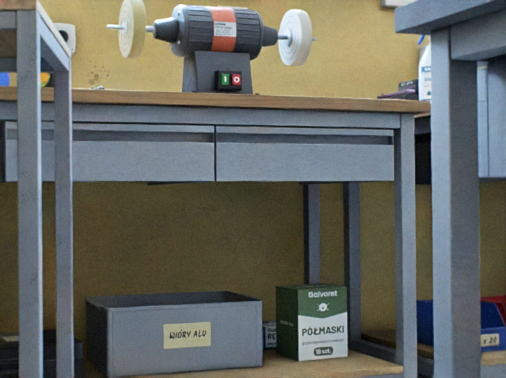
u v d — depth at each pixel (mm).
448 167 1075
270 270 2958
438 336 1096
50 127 2063
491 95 1098
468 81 1082
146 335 2296
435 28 1096
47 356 2221
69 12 2732
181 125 2176
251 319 2389
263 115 2255
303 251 3002
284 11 2987
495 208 3279
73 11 2736
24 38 1303
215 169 2212
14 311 2663
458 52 1058
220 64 2381
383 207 3113
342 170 2330
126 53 2333
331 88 3046
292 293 2506
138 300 2591
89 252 2745
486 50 1012
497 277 3279
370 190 3095
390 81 3128
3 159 2054
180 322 2326
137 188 2801
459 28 1056
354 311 2967
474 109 1085
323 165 2311
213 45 2374
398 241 2409
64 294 1727
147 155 2144
